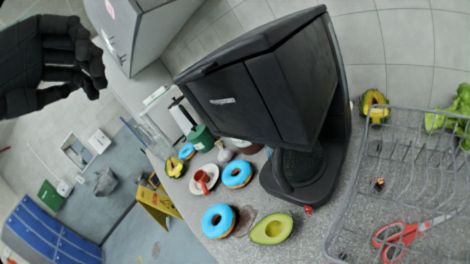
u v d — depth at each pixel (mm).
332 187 269
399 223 157
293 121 141
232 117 204
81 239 1357
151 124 798
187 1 393
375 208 214
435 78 187
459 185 96
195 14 585
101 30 607
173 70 1161
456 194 95
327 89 185
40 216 801
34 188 950
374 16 225
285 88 119
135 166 2332
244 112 179
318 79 160
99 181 1823
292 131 153
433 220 105
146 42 540
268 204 355
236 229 340
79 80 99
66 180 1428
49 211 1121
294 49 120
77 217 1533
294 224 260
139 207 2205
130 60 606
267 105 148
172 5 356
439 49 137
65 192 1346
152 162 904
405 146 248
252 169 455
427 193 152
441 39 118
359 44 308
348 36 314
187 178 595
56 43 56
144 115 765
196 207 455
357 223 202
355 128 377
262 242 259
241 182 418
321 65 167
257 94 145
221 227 324
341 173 314
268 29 98
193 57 854
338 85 244
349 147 349
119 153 2127
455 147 139
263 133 188
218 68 154
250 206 374
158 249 1376
